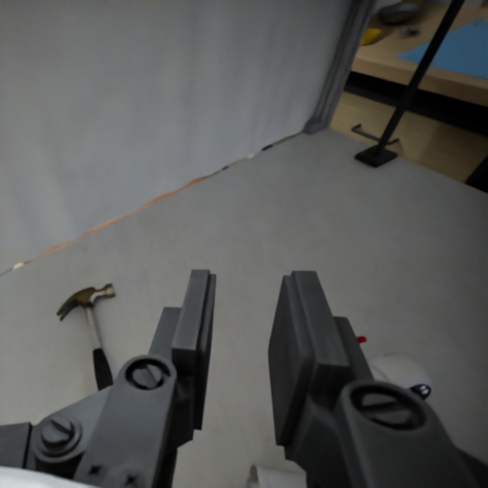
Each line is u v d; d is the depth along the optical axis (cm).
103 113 62.7
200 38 60.7
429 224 61.9
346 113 104.7
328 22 68.1
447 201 64.1
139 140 69.9
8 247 76.4
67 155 65.8
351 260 61.1
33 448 6.1
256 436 47.6
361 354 6.7
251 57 67.1
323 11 66.3
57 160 65.4
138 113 65.6
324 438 5.7
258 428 48.1
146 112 66.3
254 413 49.4
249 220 72.6
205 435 49.1
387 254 60.2
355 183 72.1
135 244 76.0
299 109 81.7
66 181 69.7
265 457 45.8
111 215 81.4
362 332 53.0
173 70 62.4
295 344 6.6
